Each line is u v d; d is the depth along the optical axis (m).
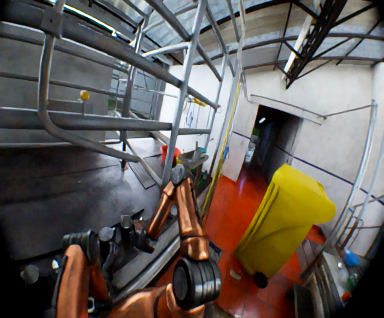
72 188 0.575
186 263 0.193
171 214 0.770
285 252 0.646
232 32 1.546
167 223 0.726
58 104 0.166
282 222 0.759
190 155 0.968
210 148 1.607
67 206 0.446
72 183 0.609
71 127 0.218
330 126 1.453
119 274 0.359
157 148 1.918
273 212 0.863
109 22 1.073
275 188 0.892
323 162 1.534
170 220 0.759
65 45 0.720
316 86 1.660
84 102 0.216
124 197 0.772
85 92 0.195
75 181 0.642
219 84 0.959
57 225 0.314
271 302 0.511
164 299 0.162
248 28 1.393
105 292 0.179
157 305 0.165
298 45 1.115
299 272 0.716
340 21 0.372
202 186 1.314
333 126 1.401
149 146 1.880
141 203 0.809
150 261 0.610
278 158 3.132
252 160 6.104
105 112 1.370
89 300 0.175
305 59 1.087
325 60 1.354
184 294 0.144
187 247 0.231
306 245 0.903
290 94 2.089
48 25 0.094
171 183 0.448
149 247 0.321
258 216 0.982
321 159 1.573
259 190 2.951
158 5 0.331
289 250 0.622
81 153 0.967
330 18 0.413
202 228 0.281
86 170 0.812
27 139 0.529
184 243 0.244
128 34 1.349
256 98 2.638
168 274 0.802
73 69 0.879
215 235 1.395
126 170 1.111
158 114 2.445
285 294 0.526
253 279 0.802
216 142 1.549
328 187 1.383
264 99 2.507
